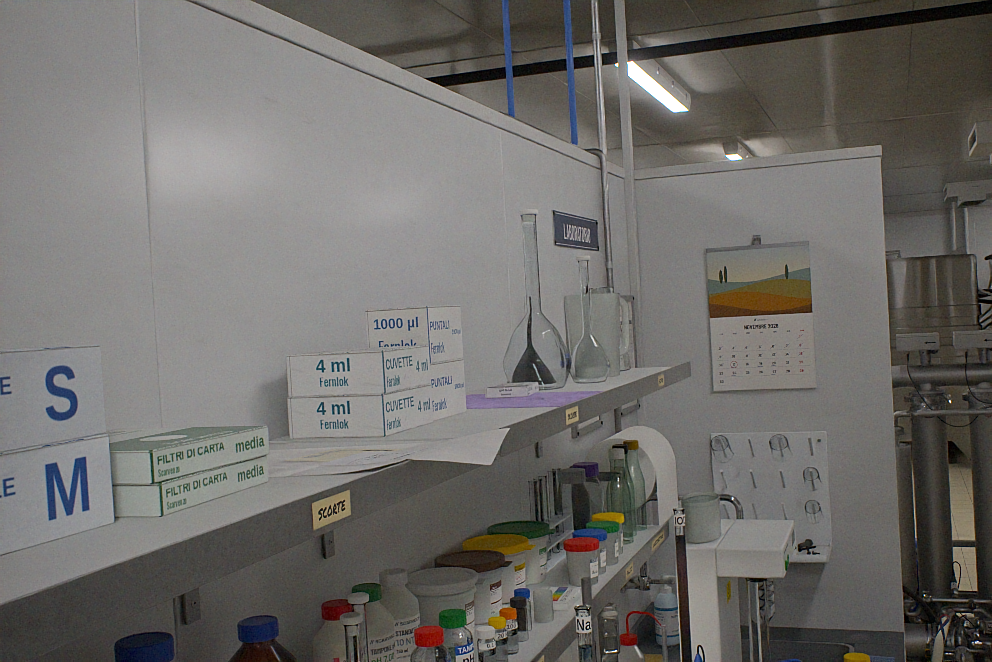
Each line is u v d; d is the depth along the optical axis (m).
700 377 3.191
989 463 4.961
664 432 3.232
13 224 0.959
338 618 1.324
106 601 0.601
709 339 3.177
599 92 3.124
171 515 0.819
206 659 1.192
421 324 1.433
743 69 5.633
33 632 0.550
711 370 3.179
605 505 2.536
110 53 1.091
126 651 0.954
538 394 1.776
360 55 1.606
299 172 1.431
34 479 0.730
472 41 4.728
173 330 1.165
